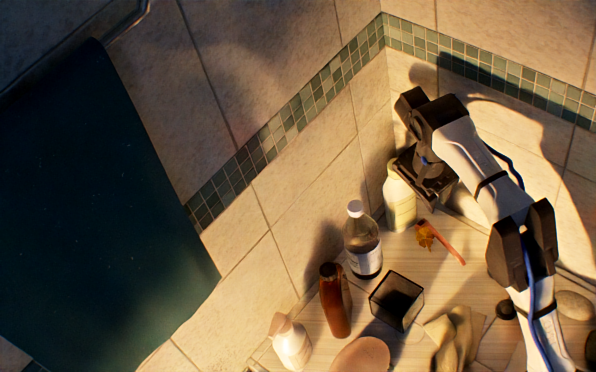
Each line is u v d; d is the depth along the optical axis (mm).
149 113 752
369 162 1275
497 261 879
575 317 1144
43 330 660
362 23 1021
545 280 889
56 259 631
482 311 1217
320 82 1006
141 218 701
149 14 682
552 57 865
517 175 881
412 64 1099
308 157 1083
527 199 852
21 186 559
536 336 900
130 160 648
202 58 779
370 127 1209
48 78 544
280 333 1110
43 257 616
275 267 1171
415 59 1083
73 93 562
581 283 1205
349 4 967
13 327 619
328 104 1055
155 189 698
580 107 896
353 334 1244
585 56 821
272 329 1081
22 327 631
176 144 814
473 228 1331
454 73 1042
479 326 1197
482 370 1147
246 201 999
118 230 679
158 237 738
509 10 857
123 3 648
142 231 713
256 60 860
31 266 609
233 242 1024
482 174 886
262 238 1088
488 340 1180
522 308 917
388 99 1214
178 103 783
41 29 586
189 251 799
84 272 670
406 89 1166
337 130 1117
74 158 594
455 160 927
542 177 1076
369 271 1272
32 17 572
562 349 932
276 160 1011
